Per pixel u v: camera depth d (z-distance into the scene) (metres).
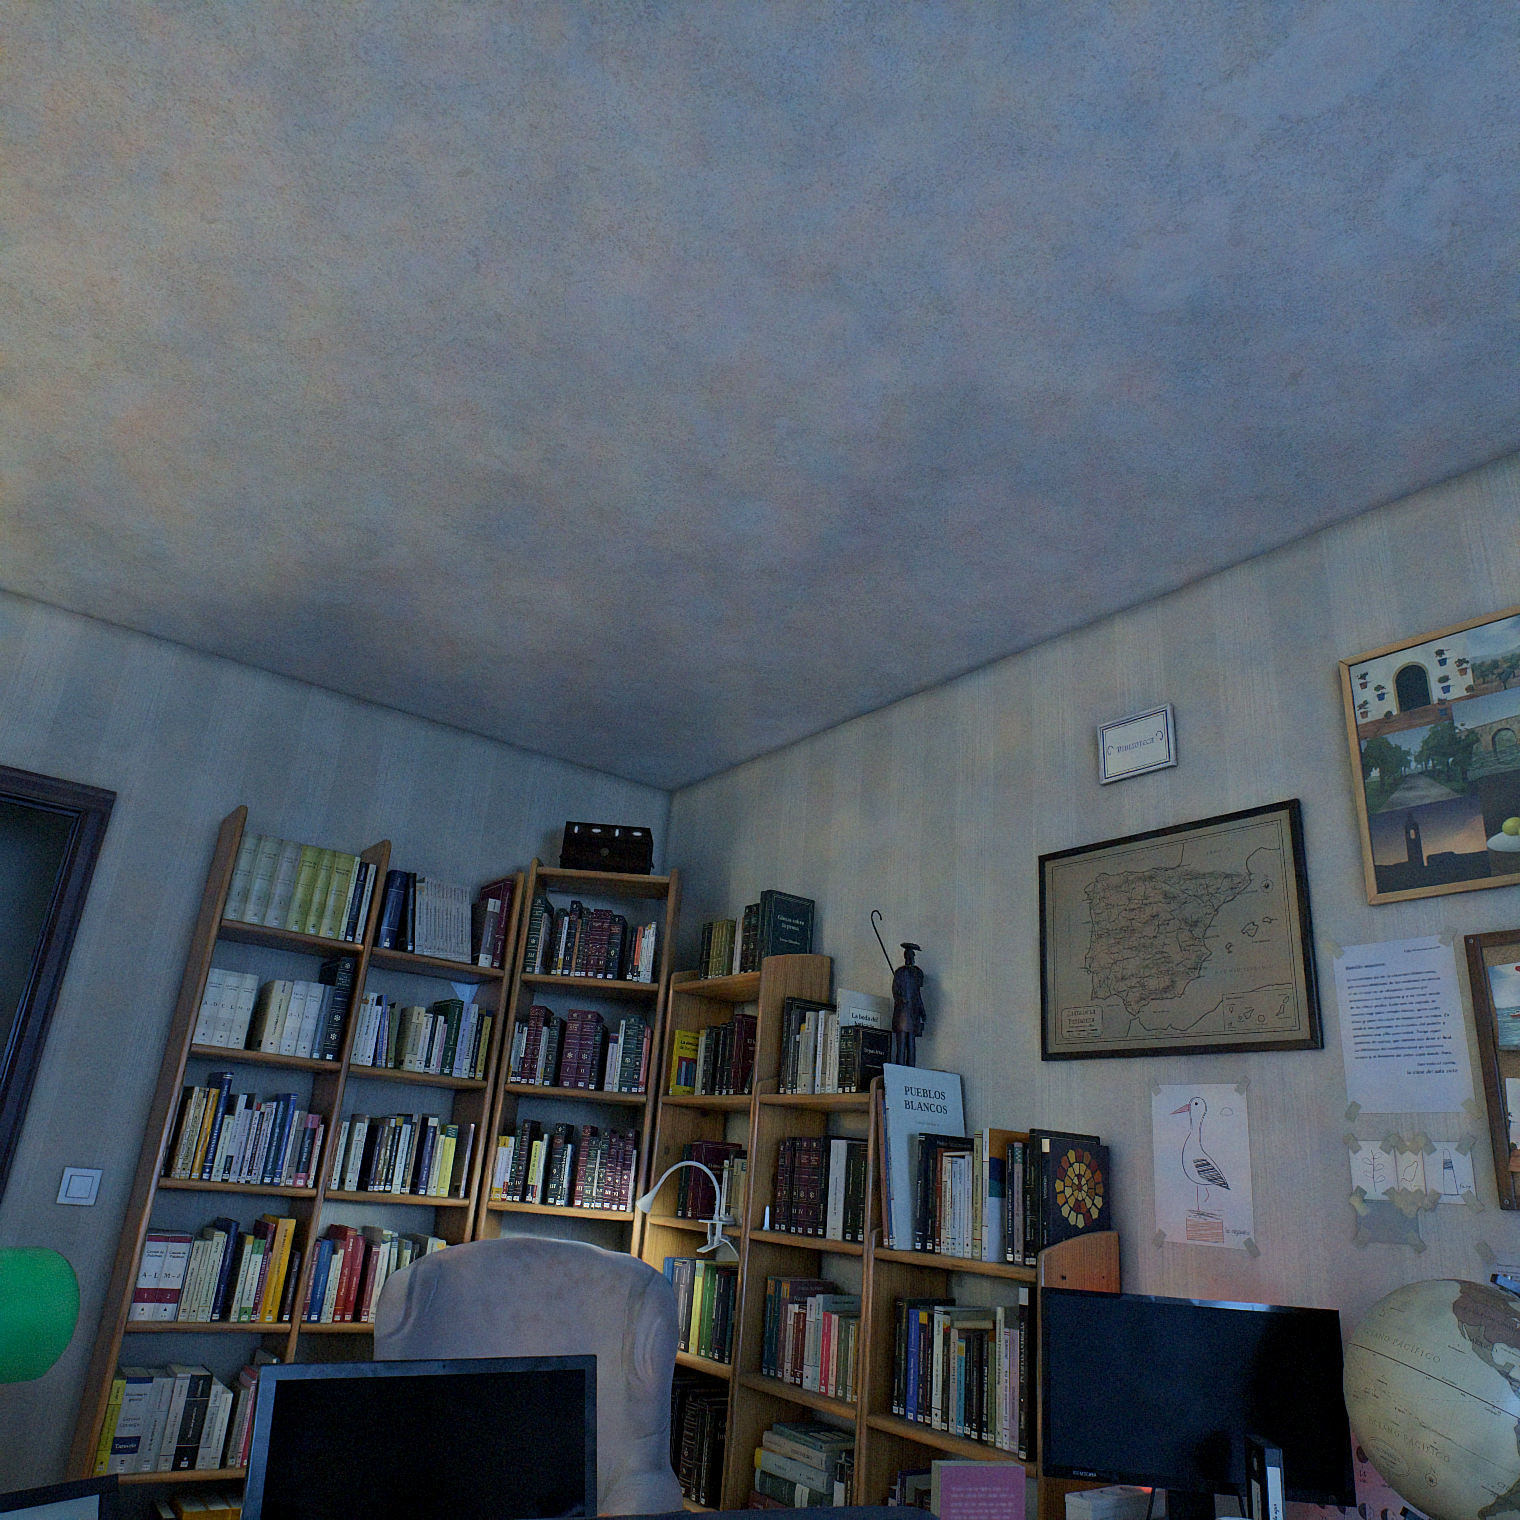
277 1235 2.905
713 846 3.961
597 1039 3.414
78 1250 2.832
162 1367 2.879
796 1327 2.664
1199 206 1.602
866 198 1.639
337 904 3.207
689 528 2.530
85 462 2.453
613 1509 2.136
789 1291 2.722
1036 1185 2.201
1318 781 2.196
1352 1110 1.971
